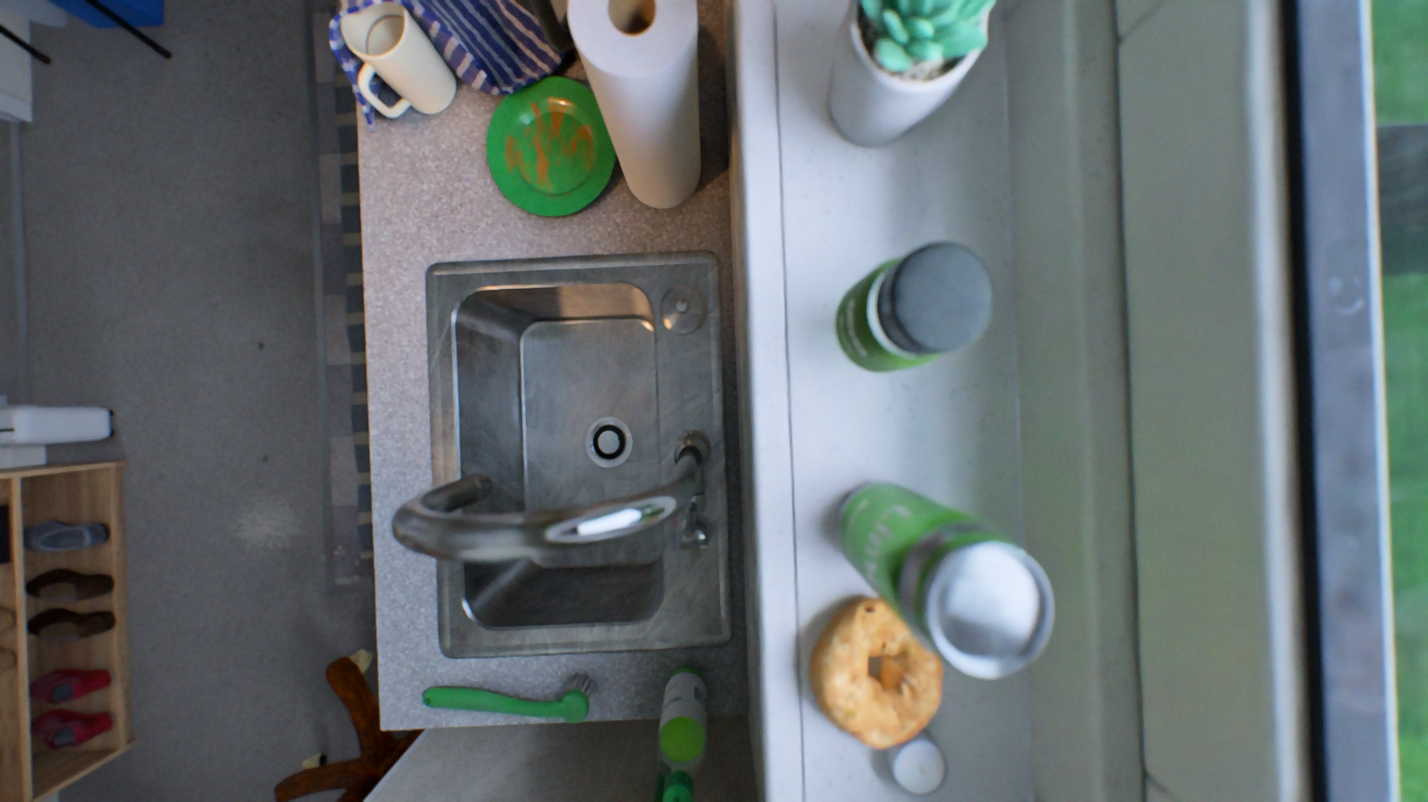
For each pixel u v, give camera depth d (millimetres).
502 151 551
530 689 566
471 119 566
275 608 1476
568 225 566
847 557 269
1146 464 228
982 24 230
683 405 563
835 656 269
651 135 410
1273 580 180
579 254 566
